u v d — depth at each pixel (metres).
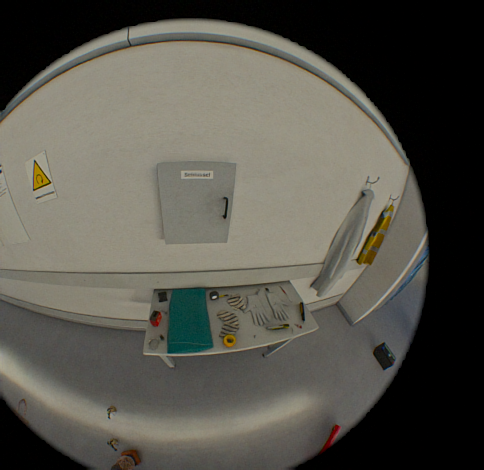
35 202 0.499
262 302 0.830
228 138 0.434
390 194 0.442
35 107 0.198
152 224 0.658
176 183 0.477
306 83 0.218
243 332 0.675
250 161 0.489
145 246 0.734
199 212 0.551
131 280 0.866
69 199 0.532
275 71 0.219
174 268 0.839
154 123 0.389
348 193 0.526
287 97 0.290
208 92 0.317
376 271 0.849
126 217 0.626
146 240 0.711
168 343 0.625
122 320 1.230
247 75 0.255
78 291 0.978
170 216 0.557
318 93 0.232
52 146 0.357
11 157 0.297
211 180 0.474
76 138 0.369
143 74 0.251
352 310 1.155
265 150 0.455
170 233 0.605
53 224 0.600
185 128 0.410
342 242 0.711
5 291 1.097
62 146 0.372
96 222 0.627
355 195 0.525
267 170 0.508
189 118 0.385
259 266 0.862
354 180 0.468
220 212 0.554
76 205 0.557
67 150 0.390
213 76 0.271
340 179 0.484
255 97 0.316
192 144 0.450
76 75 0.178
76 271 0.833
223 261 0.820
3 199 0.415
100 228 0.649
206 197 0.514
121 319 1.235
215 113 0.372
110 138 0.402
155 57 0.204
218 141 0.443
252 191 0.571
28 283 0.935
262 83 0.270
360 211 0.535
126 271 0.842
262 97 0.312
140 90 0.296
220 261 0.819
